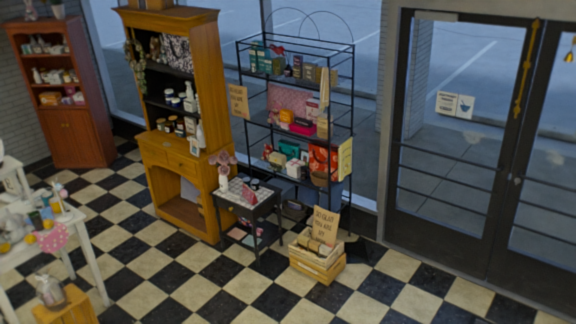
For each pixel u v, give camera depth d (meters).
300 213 3.999
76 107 5.110
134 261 3.997
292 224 4.352
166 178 4.562
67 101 5.174
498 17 2.696
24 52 4.896
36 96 5.172
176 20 3.245
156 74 4.108
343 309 3.409
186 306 3.511
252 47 3.596
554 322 3.212
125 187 5.096
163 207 4.557
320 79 3.291
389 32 3.135
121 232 4.374
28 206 3.250
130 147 5.972
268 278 3.733
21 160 5.394
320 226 3.696
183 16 3.211
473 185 3.266
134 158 5.695
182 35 3.318
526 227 3.145
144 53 3.705
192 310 3.472
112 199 4.893
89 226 4.484
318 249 3.649
